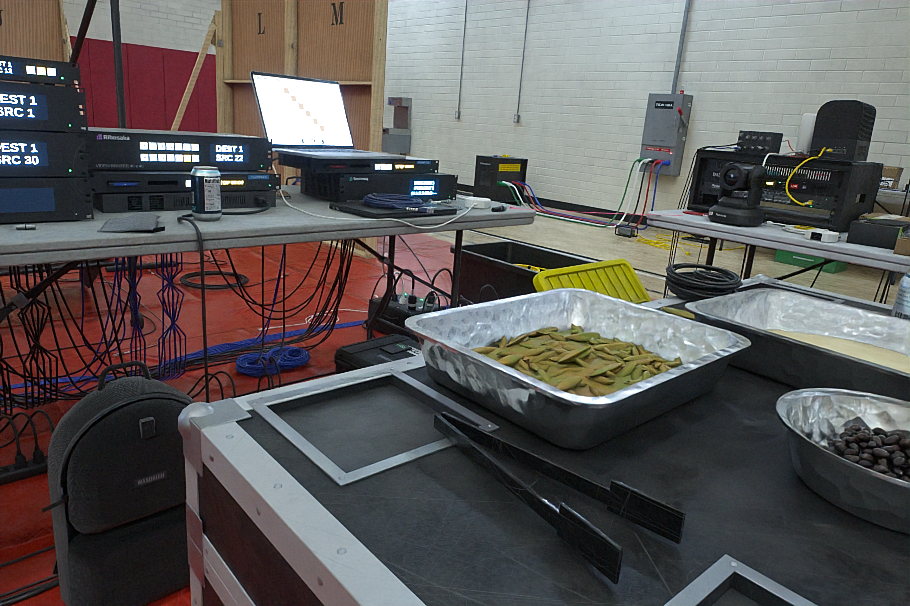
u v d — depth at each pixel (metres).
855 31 5.641
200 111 12.185
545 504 0.442
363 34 4.383
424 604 0.364
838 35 5.741
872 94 5.607
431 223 1.791
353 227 1.610
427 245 5.216
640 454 0.558
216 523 0.543
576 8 7.744
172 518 1.269
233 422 0.556
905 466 0.503
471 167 9.440
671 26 6.886
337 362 2.297
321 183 1.961
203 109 12.213
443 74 9.630
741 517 0.476
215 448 0.517
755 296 0.928
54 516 1.182
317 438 0.565
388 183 1.971
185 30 11.701
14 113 1.221
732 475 0.535
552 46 8.079
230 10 5.802
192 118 12.117
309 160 1.835
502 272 3.110
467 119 9.374
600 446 0.567
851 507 0.487
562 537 0.429
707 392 0.708
